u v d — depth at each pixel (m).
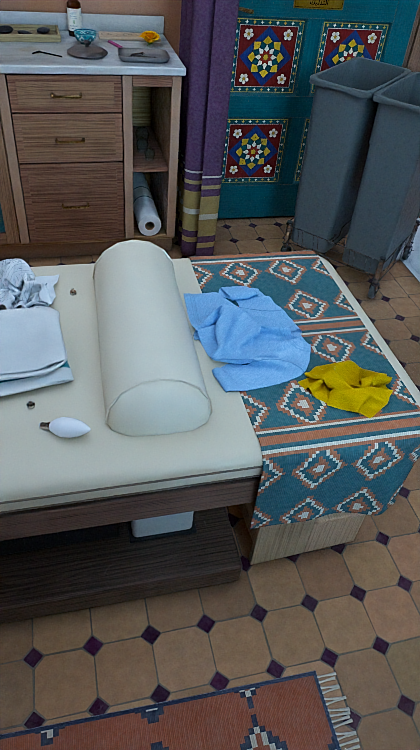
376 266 2.637
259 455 1.059
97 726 1.328
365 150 2.526
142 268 1.281
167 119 2.458
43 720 1.333
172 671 1.437
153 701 1.383
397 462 1.152
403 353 2.446
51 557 1.529
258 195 3.132
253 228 3.145
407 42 2.747
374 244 2.576
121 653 1.458
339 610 1.588
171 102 2.344
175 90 2.313
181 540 1.597
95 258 2.798
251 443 1.068
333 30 2.646
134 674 1.424
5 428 1.046
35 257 2.757
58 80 2.190
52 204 2.521
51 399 1.108
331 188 2.547
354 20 2.626
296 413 1.132
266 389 1.175
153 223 2.722
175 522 1.573
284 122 2.896
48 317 1.195
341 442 1.093
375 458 1.127
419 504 1.874
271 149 2.980
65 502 1.008
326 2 2.544
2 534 1.040
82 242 2.705
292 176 3.101
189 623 1.529
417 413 1.156
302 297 1.429
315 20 2.588
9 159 2.349
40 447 1.021
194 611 1.554
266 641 1.511
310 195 2.625
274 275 1.492
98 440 1.043
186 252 2.836
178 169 2.781
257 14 2.517
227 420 1.105
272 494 1.130
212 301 1.365
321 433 1.093
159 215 2.919
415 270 2.956
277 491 1.127
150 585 1.505
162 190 2.754
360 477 1.168
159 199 2.866
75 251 2.784
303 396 1.169
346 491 1.195
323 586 1.637
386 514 1.835
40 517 1.031
